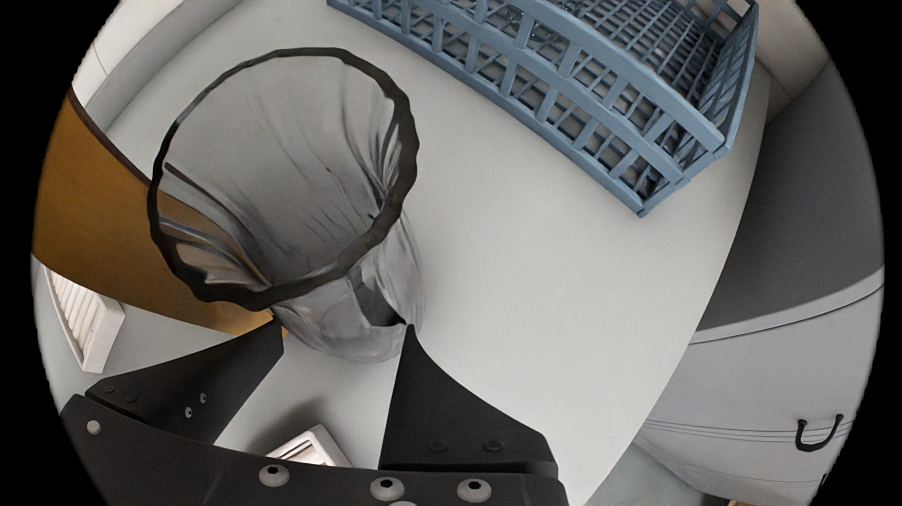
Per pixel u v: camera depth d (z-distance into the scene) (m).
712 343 0.383
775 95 0.452
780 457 0.425
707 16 0.438
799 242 0.280
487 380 0.267
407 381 0.115
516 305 0.283
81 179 0.055
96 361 0.213
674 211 0.321
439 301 0.278
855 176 0.193
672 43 0.392
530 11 0.219
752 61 0.232
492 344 0.274
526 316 0.282
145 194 0.084
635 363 0.281
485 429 0.088
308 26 0.337
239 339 0.140
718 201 0.331
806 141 0.336
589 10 0.377
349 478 0.062
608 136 0.324
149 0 0.217
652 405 0.273
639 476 1.095
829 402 0.251
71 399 0.055
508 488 0.062
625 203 0.312
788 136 0.401
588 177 0.318
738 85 0.227
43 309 0.217
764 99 0.399
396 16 0.339
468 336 0.274
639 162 0.330
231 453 0.062
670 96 0.200
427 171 0.304
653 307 0.294
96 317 0.217
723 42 0.406
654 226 0.314
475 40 0.276
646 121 0.345
